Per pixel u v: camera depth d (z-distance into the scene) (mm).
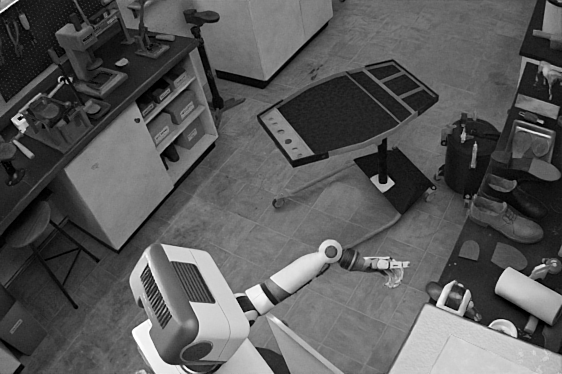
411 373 397
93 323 2538
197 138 3220
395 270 1385
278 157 3183
